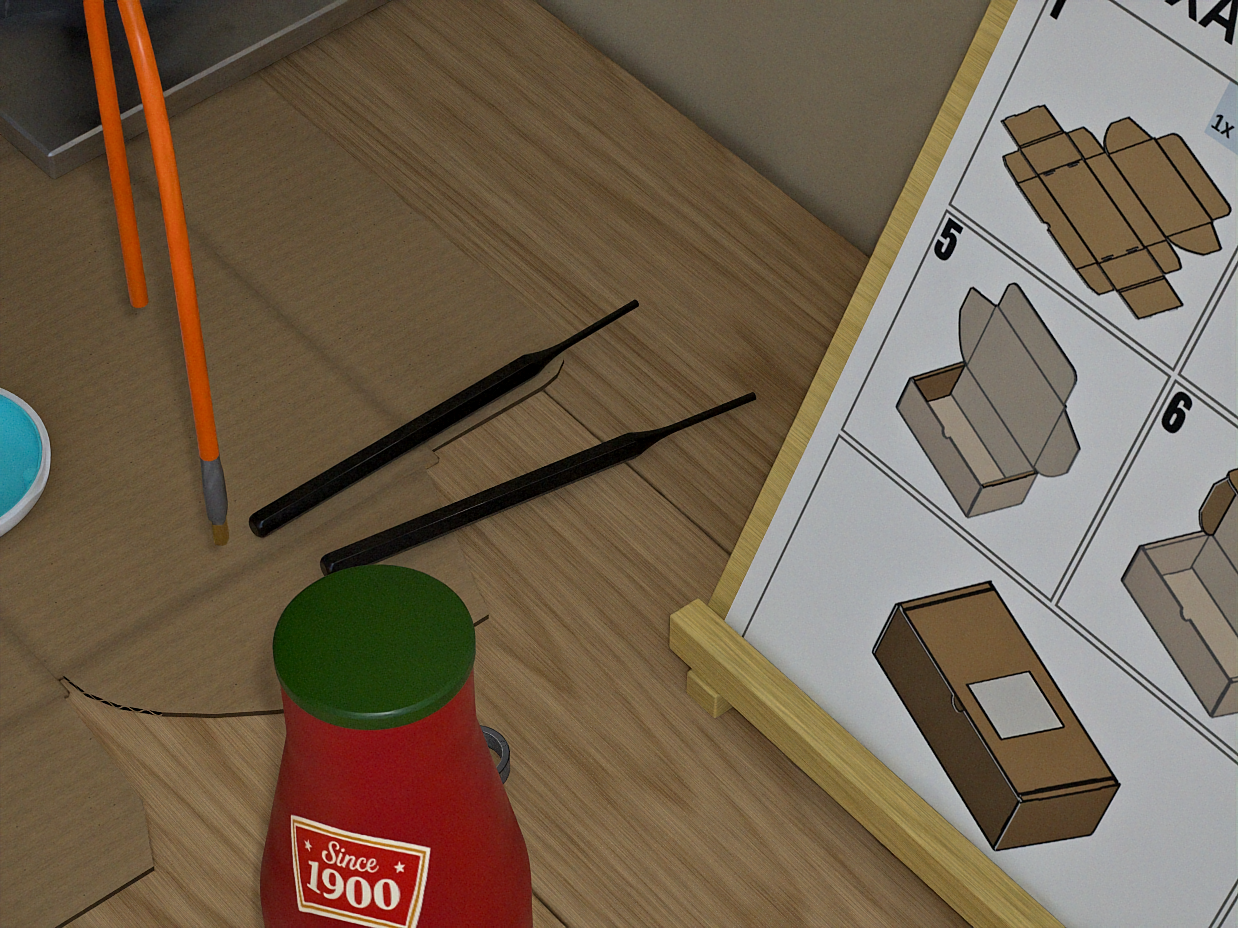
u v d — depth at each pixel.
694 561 1.086
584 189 1.228
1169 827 0.918
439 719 0.785
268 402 1.138
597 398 1.144
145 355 1.155
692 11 1.238
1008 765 0.958
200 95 1.257
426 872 0.819
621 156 1.242
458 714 0.793
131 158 1.236
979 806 0.967
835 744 0.990
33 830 0.998
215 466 0.953
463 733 0.802
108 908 0.980
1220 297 0.890
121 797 1.007
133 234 0.989
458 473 1.116
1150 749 0.920
